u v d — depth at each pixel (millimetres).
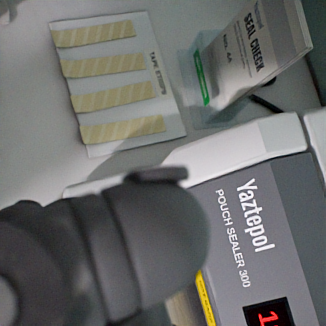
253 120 357
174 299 415
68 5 493
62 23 483
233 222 361
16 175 444
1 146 446
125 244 67
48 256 62
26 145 452
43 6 485
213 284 367
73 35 483
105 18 498
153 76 500
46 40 479
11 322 60
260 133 354
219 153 366
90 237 65
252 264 355
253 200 355
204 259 74
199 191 372
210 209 368
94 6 501
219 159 366
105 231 66
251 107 532
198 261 72
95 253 65
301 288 341
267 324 350
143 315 86
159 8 523
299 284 342
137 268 67
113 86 485
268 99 541
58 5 490
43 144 457
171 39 520
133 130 481
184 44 523
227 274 363
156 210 69
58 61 478
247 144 357
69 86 472
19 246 61
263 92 541
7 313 60
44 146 457
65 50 478
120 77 490
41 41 477
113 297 66
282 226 347
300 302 342
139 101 490
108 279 65
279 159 354
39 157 454
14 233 61
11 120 453
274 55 415
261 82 437
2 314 60
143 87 494
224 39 476
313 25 549
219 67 489
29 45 473
